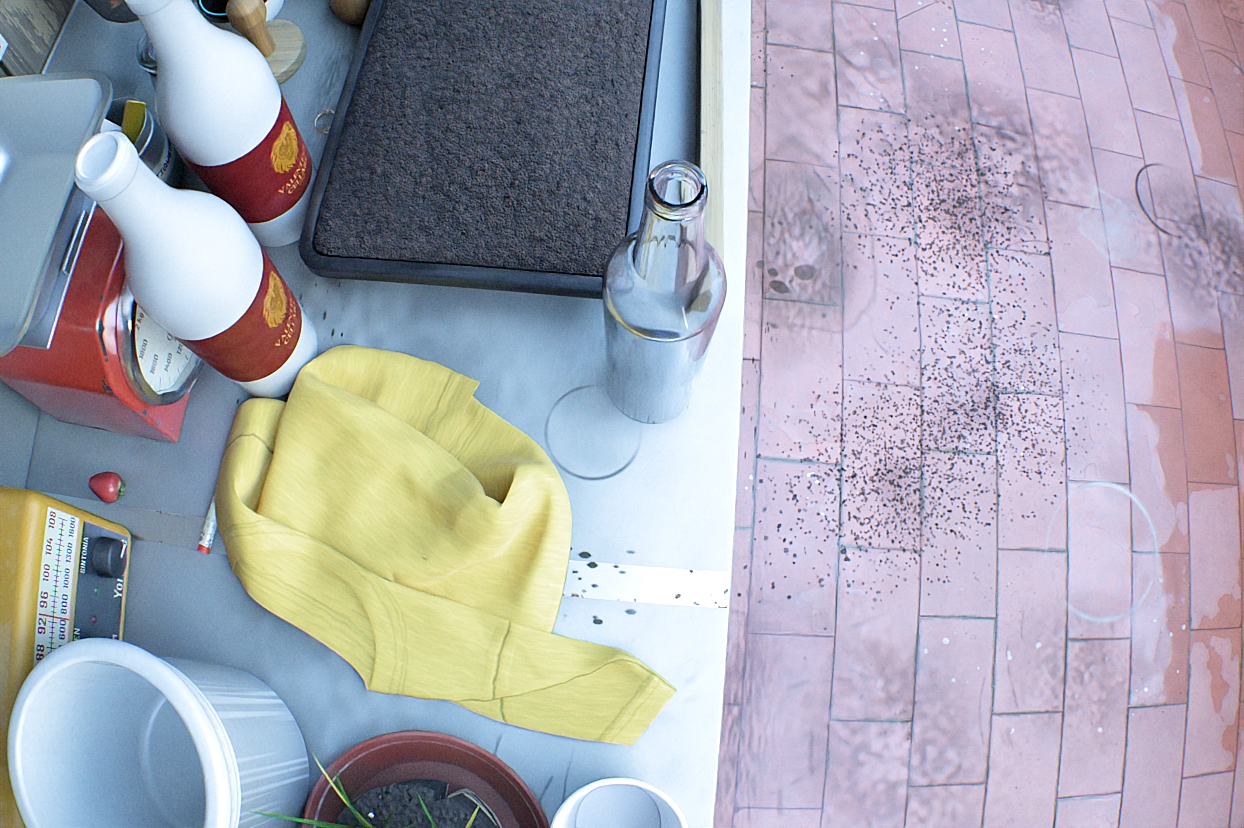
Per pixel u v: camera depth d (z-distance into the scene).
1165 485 1.546
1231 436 1.579
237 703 0.484
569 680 0.582
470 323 0.655
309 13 0.736
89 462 0.616
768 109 1.737
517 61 0.632
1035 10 1.858
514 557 0.604
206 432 0.626
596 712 0.576
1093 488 1.541
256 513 0.588
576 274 0.612
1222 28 1.903
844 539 1.506
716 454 0.633
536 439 0.633
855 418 1.564
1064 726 1.419
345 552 0.595
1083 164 1.737
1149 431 1.575
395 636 0.581
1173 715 1.421
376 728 0.574
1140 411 1.586
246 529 0.563
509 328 0.655
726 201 0.688
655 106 0.646
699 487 0.627
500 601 0.596
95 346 0.494
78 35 0.594
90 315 0.487
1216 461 1.563
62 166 0.479
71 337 0.491
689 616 0.602
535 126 0.618
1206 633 1.466
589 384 0.645
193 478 0.616
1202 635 1.465
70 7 0.574
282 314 0.561
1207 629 1.469
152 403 0.553
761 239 1.654
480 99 0.621
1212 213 1.725
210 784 0.401
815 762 1.402
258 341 0.545
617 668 0.585
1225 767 1.390
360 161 0.619
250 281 0.501
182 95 0.481
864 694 1.434
